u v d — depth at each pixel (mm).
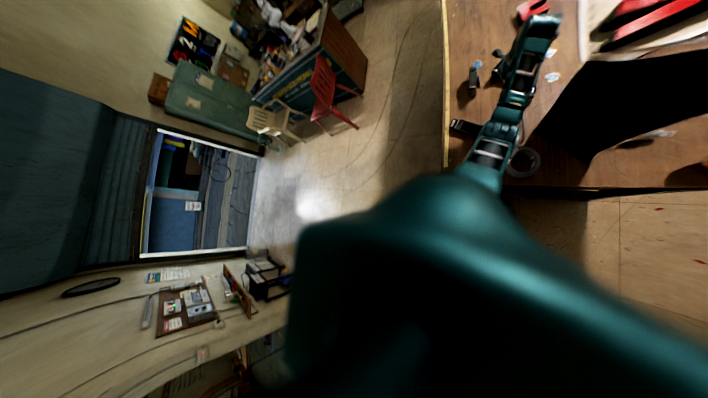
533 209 1012
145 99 2049
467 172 255
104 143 1708
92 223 1700
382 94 1914
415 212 95
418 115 1615
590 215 803
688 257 628
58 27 1585
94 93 1691
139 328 1177
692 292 621
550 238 930
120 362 937
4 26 1472
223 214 5591
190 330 1326
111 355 976
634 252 685
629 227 701
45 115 1410
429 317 65
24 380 910
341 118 1898
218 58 2803
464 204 90
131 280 1752
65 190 1482
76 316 1224
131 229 1983
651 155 340
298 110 2680
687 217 636
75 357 974
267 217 3301
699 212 628
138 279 1811
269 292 2365
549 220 946
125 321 1212
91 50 1679
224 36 2844
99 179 1726
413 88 1677
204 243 7635
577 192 749
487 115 612
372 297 83
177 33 2212
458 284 62
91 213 1672
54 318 1197
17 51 1484
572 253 839
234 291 1955
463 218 83
